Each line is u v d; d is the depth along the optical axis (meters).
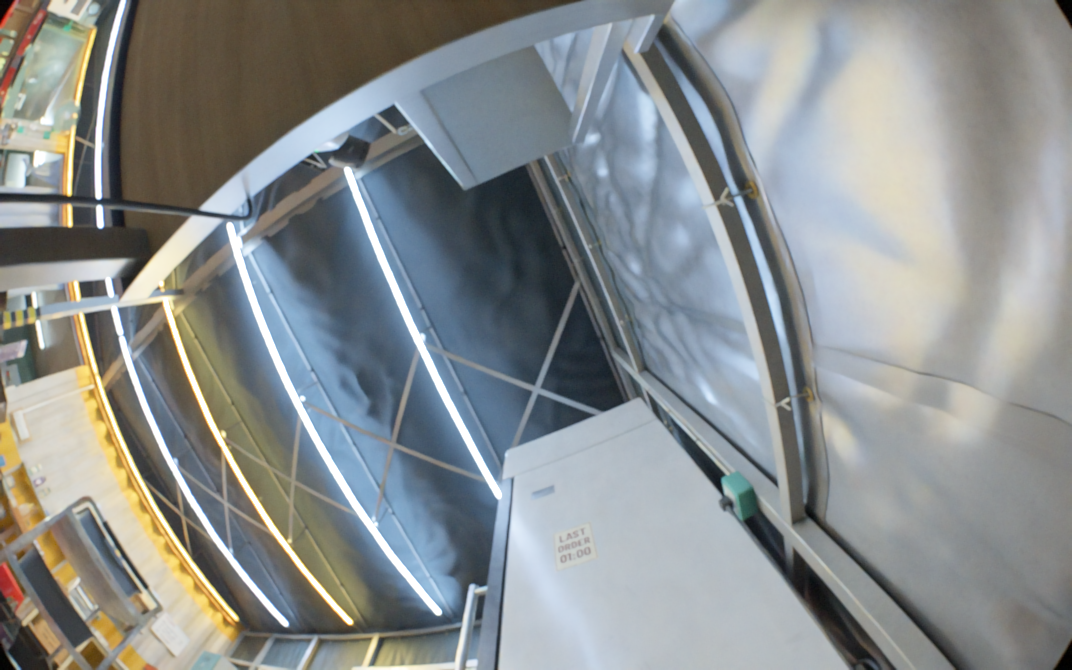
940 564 0.172
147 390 2.284
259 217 2.001
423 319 2.326
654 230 0.782
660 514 0.756
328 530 2.540
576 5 0.199
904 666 0.144
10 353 0.308
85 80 1.574
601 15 0.219
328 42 0.214
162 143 0.219
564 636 0.527
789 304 0.387
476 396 2.440
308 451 2.399
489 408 2.444
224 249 1.971
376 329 2.288
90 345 2.098
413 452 2.180
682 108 0.370
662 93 0.368
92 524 0.514
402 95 0.239
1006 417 0.109
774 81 0.246
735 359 0.630
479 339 2.329
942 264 0.156
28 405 1.065
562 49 0.761
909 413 0.227
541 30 0.221
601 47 0.309
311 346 2.307
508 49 0.234
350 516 2.464
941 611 0.145
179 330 2.145
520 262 2.241
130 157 0.218
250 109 0.220
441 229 2.098
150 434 2.336
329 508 2.488
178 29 0.193
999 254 0.102
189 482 2.542
